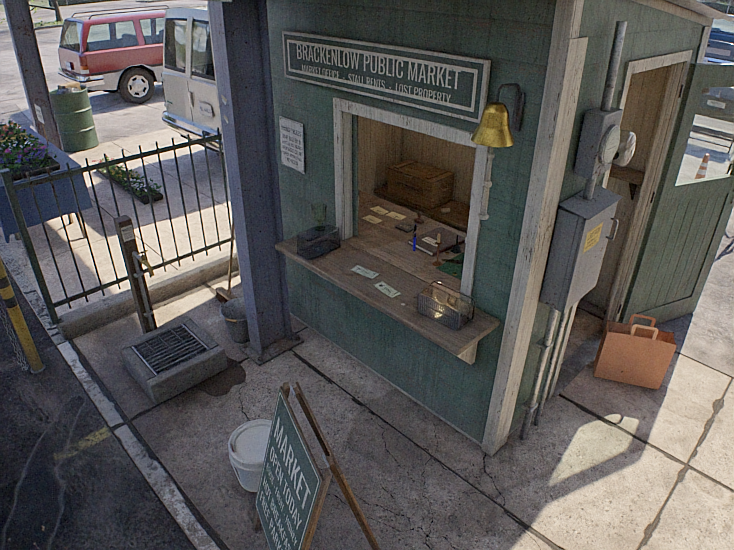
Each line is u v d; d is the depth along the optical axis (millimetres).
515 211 2269
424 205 4789
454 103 2246
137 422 3118
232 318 3881
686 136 3108
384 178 5230
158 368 3333
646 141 3518
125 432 3045
